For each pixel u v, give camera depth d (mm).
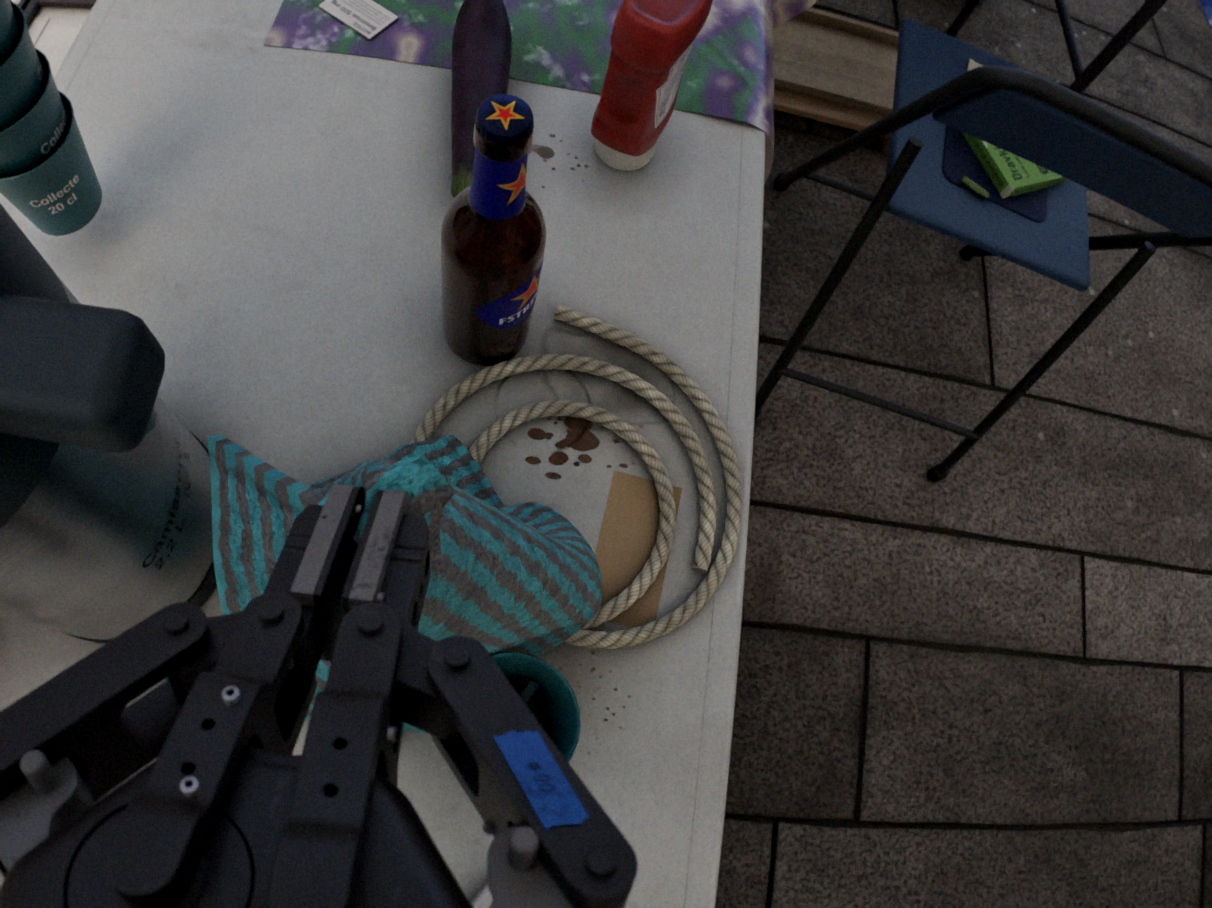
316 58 631
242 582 255
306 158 601
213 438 246
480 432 558
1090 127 714
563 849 128
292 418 541
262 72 620
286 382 548
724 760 519
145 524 370
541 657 521
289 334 558
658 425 579
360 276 579
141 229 565
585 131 644
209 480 464
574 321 583
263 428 536
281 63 625
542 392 573
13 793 127
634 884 487
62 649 474
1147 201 833
